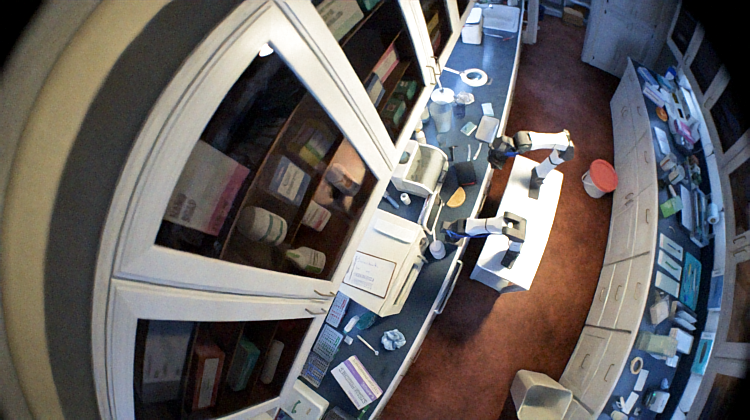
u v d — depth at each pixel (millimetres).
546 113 1874
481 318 1816
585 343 1190
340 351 1352
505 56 1318
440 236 1275
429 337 1955
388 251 1032
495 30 1400
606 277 1224
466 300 1903
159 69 330
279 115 491
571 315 1478
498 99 1286
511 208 1150
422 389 1859
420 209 1355
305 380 1398
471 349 1786
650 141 728
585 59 1624
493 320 1770
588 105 1643
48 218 201
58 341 234
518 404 1193
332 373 1235
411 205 1382
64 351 250
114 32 167
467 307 1886
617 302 970
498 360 1668
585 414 763
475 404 1640
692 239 475
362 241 1092
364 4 475
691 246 486
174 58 346
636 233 920
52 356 203
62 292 259
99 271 201
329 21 433
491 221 827
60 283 253
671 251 597
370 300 1015
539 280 1674
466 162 1251
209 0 311
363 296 1031
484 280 1748
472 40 1418
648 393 478
